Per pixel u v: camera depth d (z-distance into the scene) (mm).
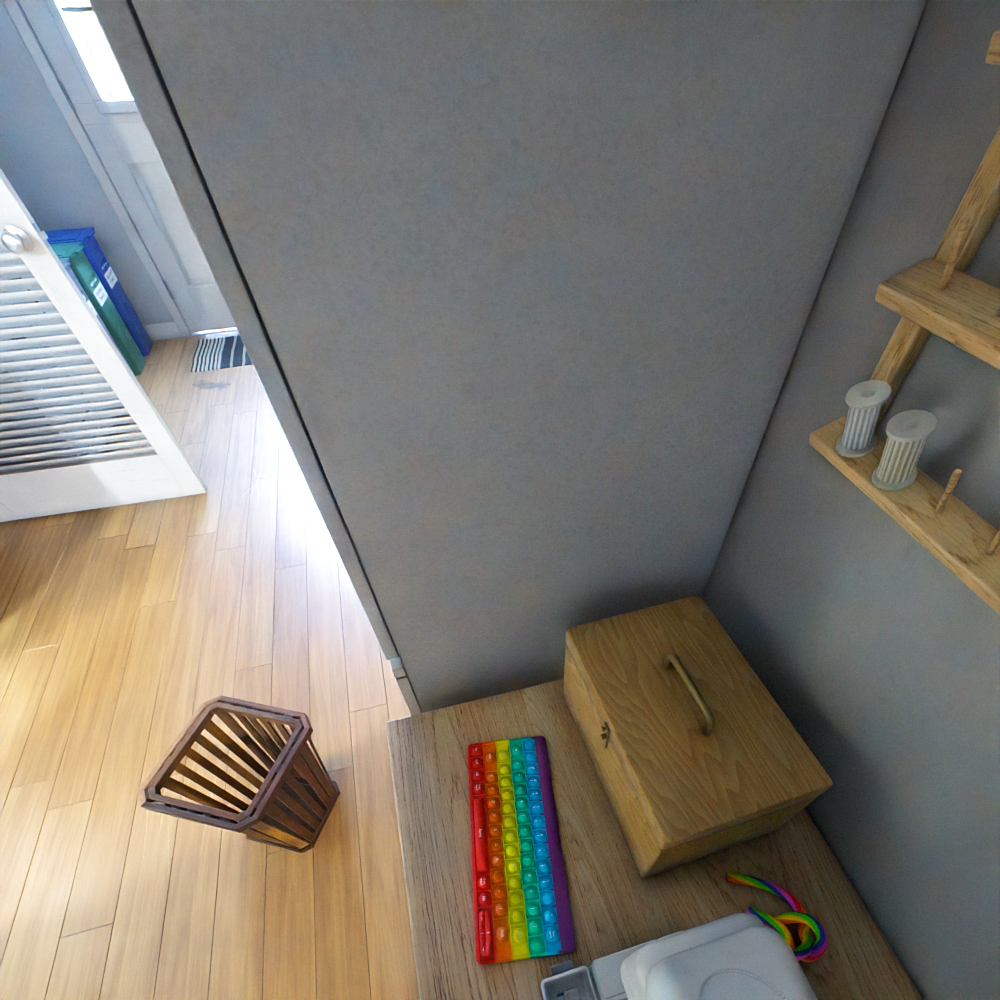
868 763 544
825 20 321
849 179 395
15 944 1230
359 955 1213
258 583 1961
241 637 1800
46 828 1398
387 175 321
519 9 283
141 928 1249
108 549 2081
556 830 637
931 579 425
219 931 1245
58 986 1178
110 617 1859
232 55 269
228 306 351
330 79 284
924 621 440
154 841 1375
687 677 554
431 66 291
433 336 401
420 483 500
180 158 292
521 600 682
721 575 739
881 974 548
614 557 666
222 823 1022
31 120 2486
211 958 1212
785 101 347
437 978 547
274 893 1296
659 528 647
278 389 400
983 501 371
